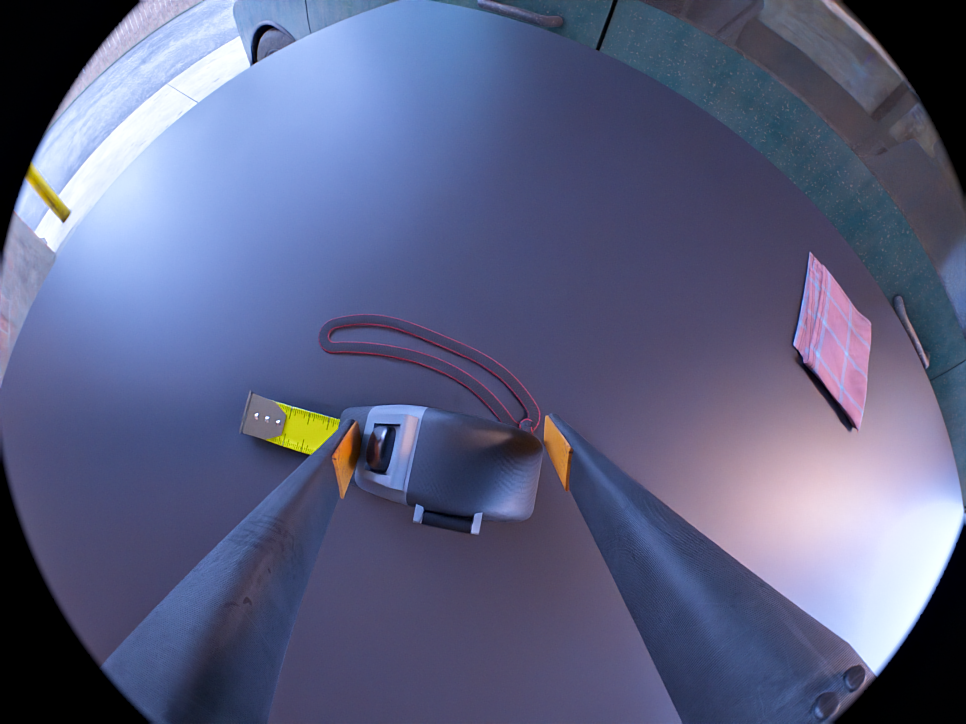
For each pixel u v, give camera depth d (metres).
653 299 0.202
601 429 0.174
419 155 0.221
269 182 0.205
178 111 1.414
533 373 0.180
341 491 0.097
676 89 0.402
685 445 0.175
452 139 0.229
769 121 0.334
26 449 0.104
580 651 0.136
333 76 0.255
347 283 0.186
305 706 0.108
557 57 0.296
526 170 0.224
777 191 0.269
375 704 0.116
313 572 0.138
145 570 0.115
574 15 0.386
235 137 0.221
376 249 0.194
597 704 0.124
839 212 0.338
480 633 0.137
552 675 0.131
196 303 0.172
